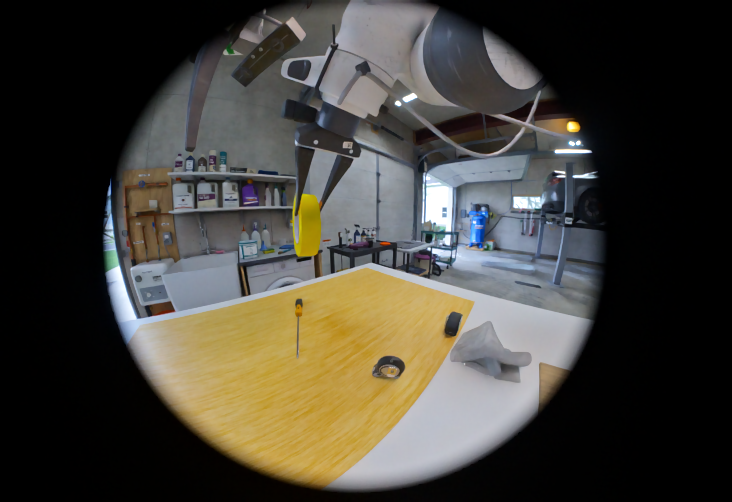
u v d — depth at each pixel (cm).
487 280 253.8
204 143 112.4
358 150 22.0
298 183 23.0
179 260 104.9
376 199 271.5
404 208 333.2
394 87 200.6
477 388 24.0
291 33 10.2
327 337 44.4
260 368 31.2
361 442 17.2
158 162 87.7
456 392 24.5
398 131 300.2
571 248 298.6
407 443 16.4
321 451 15.4
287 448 15.1
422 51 8.7
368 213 263.0
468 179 468.2
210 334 39.1
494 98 7.3
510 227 451.0
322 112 16.5
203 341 35.5
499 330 40.1
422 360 34.6
